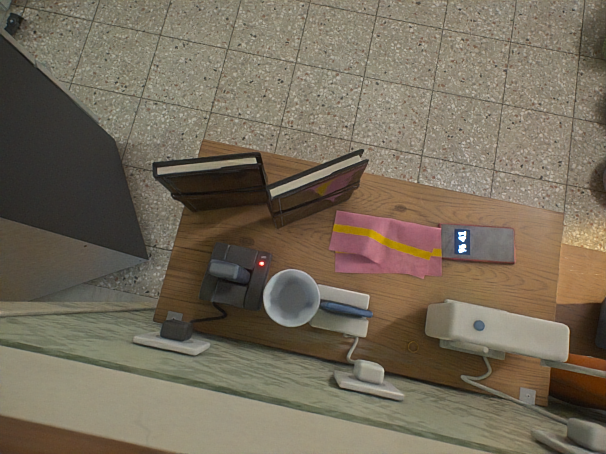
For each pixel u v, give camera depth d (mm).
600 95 1704
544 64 1726
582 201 1617
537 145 1658
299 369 586
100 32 1717
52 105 1153
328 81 1695
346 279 765
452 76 1709
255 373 487
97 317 680
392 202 795
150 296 1518
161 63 1696
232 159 582
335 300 728
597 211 1610
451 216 792
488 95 1696
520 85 1706
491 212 795
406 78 1703
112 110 1653
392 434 349
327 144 1643
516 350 615
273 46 1720
